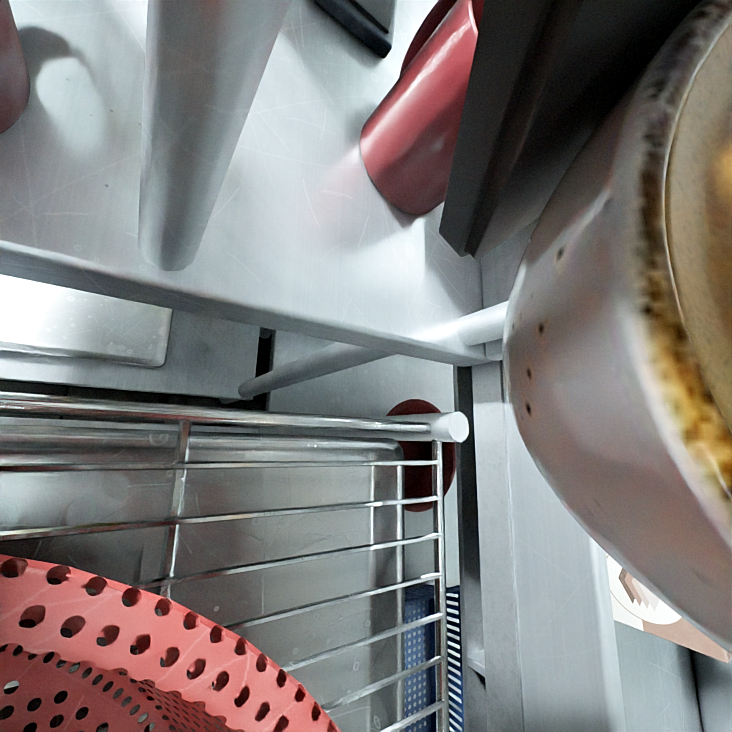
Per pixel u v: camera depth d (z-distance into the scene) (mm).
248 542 277
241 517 211
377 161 236
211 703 97
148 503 245
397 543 269
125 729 167
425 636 976
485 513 288
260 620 207
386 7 266
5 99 131
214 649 99
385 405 1036
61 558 216
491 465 289
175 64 74
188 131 88
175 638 94
